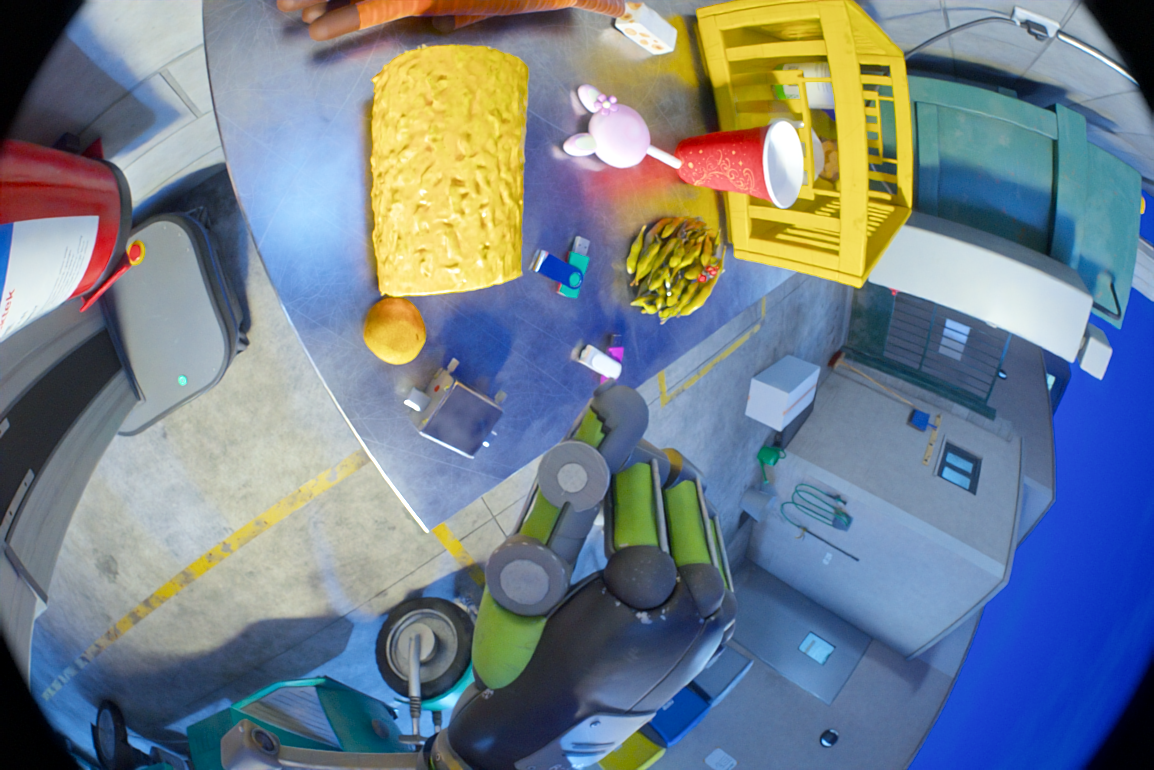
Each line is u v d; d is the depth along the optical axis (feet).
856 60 0.641
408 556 4.367
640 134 0.889
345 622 4.009
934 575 7.240
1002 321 1.626
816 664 10.304
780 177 1.015
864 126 0.763
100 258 0.486
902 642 8.941
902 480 8.859
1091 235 0.914
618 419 0.317
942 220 2.051
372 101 0.567
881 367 11.991
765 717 9.335
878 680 8.748
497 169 0.550
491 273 0.617
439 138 0.478
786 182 1.006
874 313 11.608
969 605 6.228
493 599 0.316
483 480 1.100
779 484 11.328
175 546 2.306
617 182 1.016
